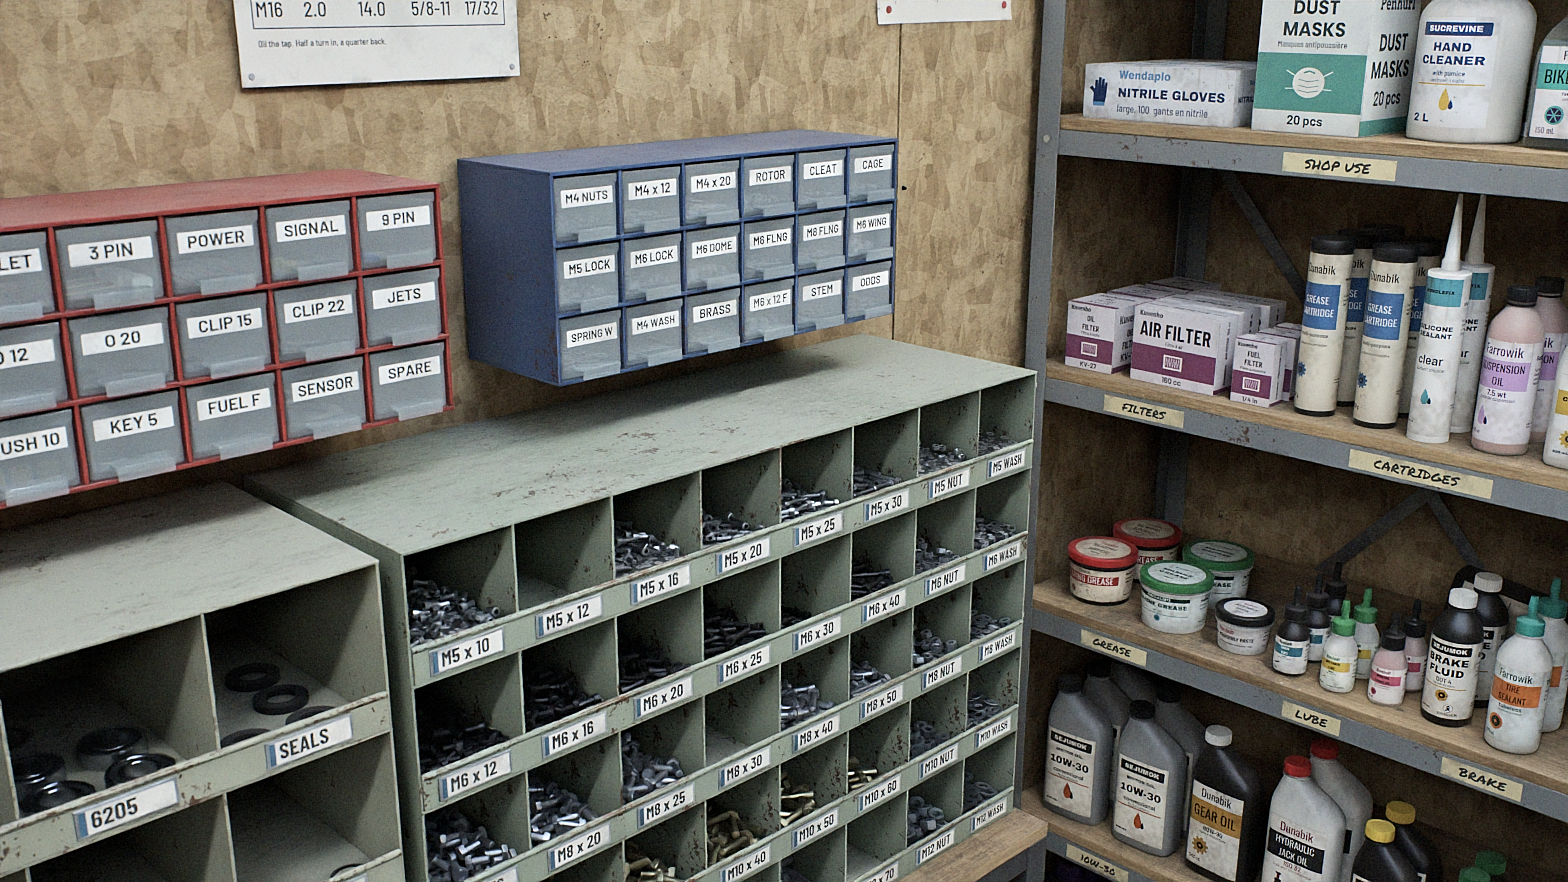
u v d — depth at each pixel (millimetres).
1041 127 2152
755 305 1628
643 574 1413
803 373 1795
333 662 1301
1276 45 1906
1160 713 2369
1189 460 2618
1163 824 2308
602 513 1382
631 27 1634
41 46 1218
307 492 1366
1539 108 1705
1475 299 1860
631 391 1712
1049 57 2118
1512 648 1854
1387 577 2399
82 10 1234
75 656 1337
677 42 1683
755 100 1786
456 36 1474
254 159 1365
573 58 1589
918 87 1987
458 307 1554
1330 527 2452
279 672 1336
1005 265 2209
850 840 1901
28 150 1228
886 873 1807
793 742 1627
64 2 1223
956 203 2097
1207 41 2419
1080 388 2203
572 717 1389
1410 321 1937
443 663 1270
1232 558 2305
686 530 1475
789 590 1717
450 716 1408
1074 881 2501
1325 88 1870
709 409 1640
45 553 1217
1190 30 2427
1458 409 1903
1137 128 2045
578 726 1396
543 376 1477
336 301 1272
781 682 1718
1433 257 1912
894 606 1703
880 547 1751
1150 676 2760
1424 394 1858
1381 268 1875
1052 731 2418
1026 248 2237
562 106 1592
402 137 1466
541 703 1410
